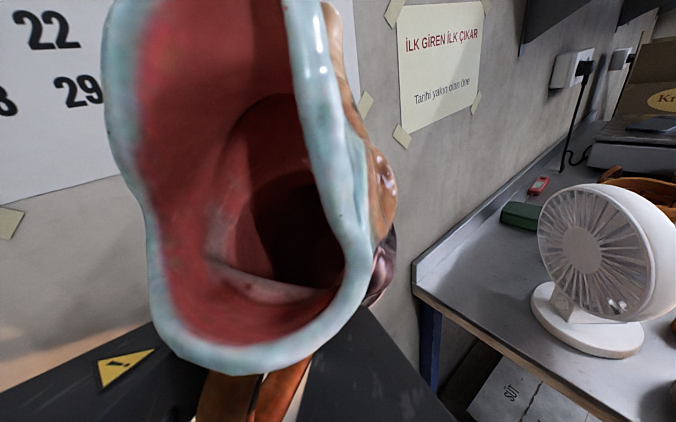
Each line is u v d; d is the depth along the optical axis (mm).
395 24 275
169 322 64
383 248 124
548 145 824
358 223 55
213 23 57
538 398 727
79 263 166
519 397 737
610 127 735
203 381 76
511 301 406
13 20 123
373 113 293
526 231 550
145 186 65
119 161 58
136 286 191
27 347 162
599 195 275
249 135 104
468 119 438
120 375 56
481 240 547
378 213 64
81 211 159
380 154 79
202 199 92
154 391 58
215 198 98
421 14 294
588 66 600
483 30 388
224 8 57
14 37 125
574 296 327
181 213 84
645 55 801
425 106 350
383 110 302
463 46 365
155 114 60
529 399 729
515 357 351
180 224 84
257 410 98
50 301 162
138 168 61
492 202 600
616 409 272
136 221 179
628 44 1216
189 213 87
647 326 341
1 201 137
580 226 307
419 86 329
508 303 404
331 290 81
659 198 516
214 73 64
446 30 331
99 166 158
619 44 1079
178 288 74
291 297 85
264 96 79
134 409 53
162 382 61
